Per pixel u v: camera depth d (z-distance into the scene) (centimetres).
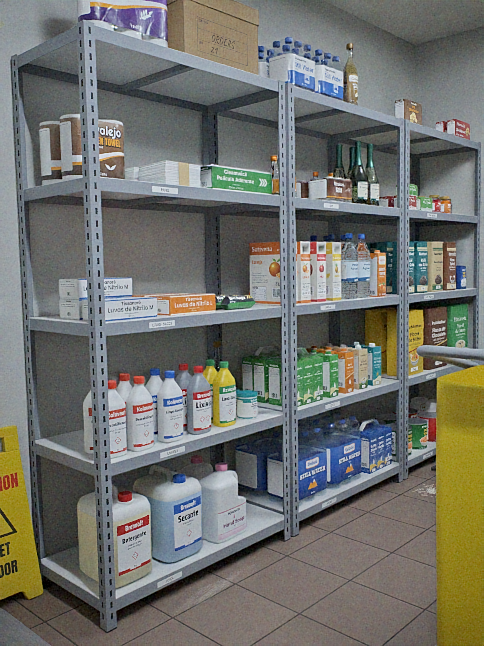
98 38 190.4
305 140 338.2
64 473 241.0
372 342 352.9
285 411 263.1
